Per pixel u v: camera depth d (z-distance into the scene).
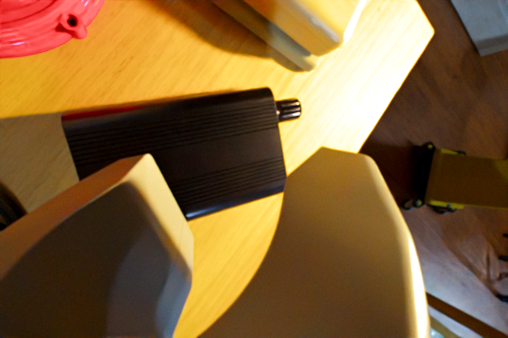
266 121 0.147
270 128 0.148
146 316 0.090
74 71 0.125
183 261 0.114
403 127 1.380
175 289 0.107
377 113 0.204
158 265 0.095
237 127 0.140
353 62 0.190
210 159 0.136
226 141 0.138
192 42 0.145
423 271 1.568
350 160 0.070
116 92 0.133
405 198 1.440
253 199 0.150
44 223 0.061
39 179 0.124
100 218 0.070
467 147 1.620
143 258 0.087
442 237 1.609
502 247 1.909
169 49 0.140
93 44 0.127
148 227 0.089
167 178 0.128
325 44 0.142
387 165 1.360
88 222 0.067
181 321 0.158
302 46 0.154
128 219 0.080
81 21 0.115
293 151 0.177
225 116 0.137
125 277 0.080
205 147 0.134
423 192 1.358
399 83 0.210
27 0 0.096
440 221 1.586
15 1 0.093
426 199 1.318
